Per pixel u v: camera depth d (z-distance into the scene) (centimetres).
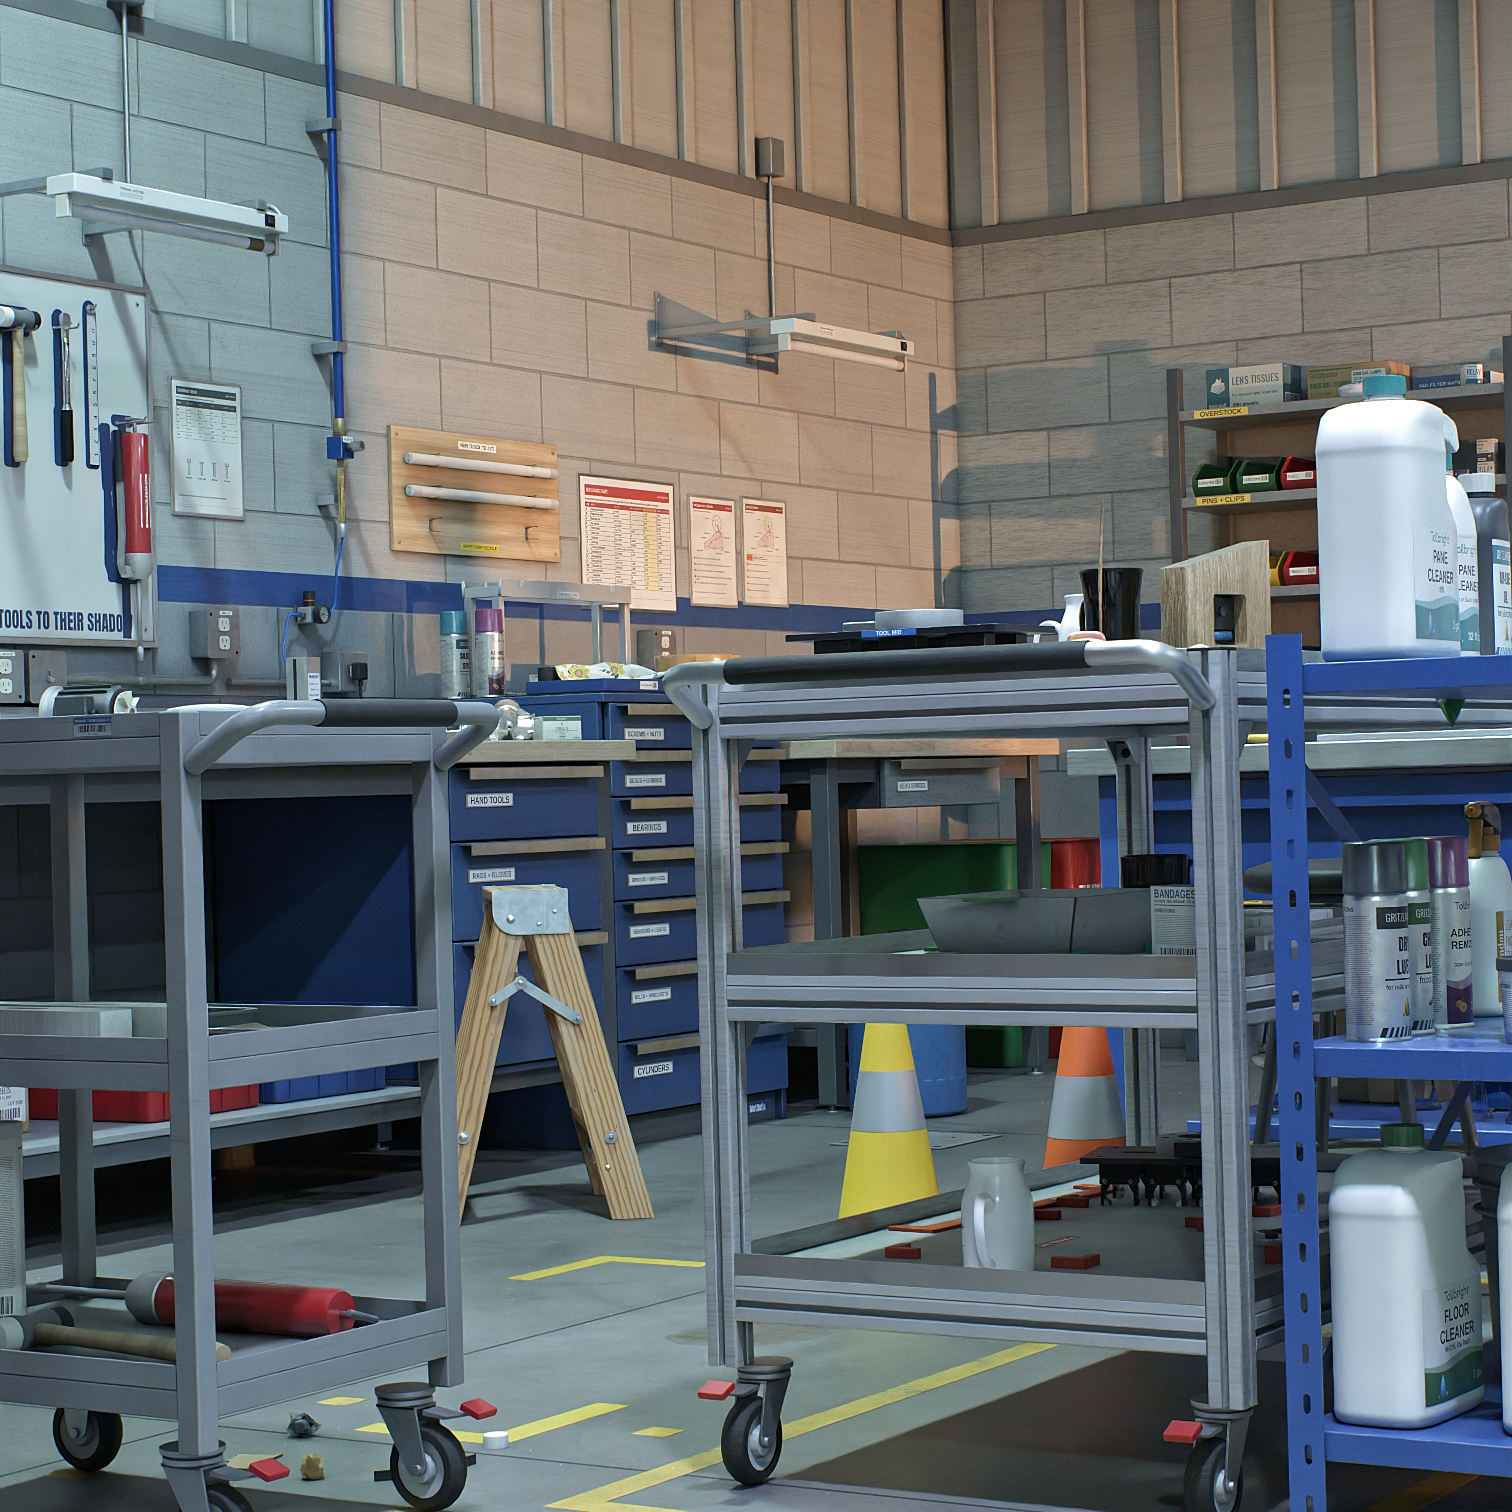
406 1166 710.4
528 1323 495.8
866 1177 535.2
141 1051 336.7
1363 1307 329.2
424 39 787.4
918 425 979.6
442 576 782.5
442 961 368.7
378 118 766.9
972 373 996.6
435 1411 365.8
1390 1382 327.7
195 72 713.8
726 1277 376.5
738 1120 378.4
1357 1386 329.7
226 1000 694.2
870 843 948.9
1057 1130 518.8
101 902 682.2
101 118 688.7
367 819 673.9
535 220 818.4
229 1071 338.3
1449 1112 370.7
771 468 909.0
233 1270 560.2
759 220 907.3
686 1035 750.9
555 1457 395.4
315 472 744.1
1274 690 330.2
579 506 830.3
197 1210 333.5
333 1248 584.2
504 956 613.5
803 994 370.8
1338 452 331.0
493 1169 700.3
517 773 676.5
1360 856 332.3
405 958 668.9
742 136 903.7
